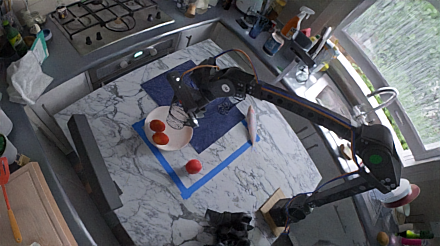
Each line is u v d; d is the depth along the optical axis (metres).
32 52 0.676
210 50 0.886
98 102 0.800
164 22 0.853
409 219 0.562
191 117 0.563
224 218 0.623
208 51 0.883
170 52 1.041
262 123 0.784
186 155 0.745
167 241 0.670
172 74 0.460
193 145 0.750
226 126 0.772
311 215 1.048
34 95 0.754
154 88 0.812
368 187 0.254
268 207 0.681
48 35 0.775
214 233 0.674
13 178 0.636
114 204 0.267
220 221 0.641
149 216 0.692
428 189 0.425
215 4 0.914
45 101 0.855
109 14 0.870
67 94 0.909
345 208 0.743
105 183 0.274
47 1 0.828
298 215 0.523
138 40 0.825
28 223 0.598
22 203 0.614
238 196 0.706
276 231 0.656
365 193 0.646
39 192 0.623
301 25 0.821
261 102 0.813
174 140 0.749
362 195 0.637
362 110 0.712
